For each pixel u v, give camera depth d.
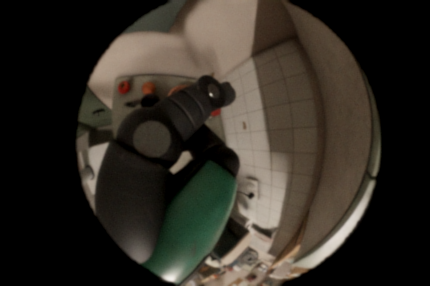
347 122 0.071
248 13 0.098
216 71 0.439
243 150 0.530
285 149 0.348
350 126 0.063
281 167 0.377
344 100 0.067
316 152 0.254
